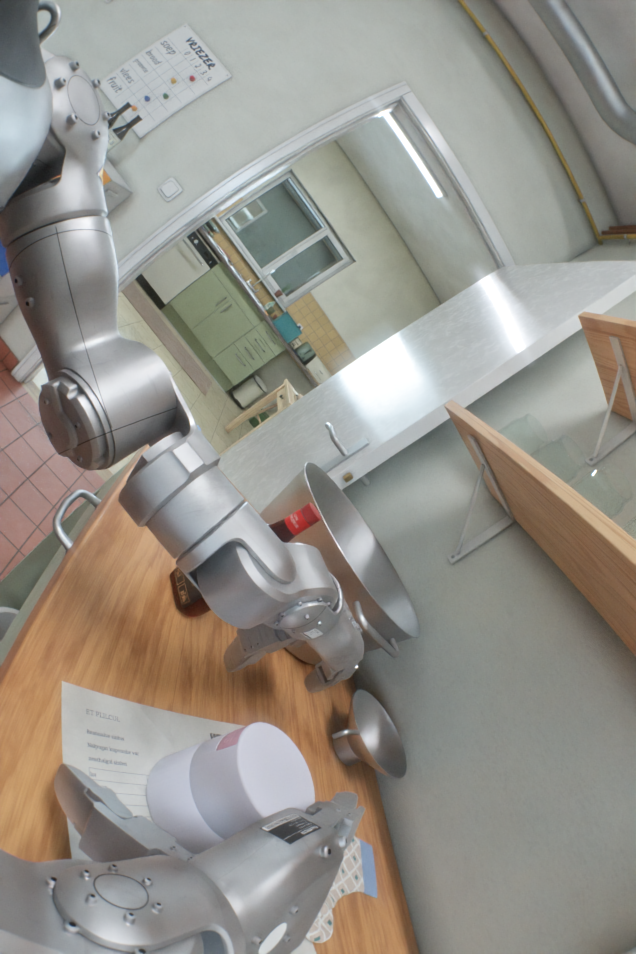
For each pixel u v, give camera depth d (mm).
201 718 332
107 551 364
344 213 4507
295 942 115
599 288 903
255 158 1354
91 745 219
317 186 4325
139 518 229
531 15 1017
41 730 194
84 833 122
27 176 160
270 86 1224
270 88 1228
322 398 1557
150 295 4134
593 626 519
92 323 214
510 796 405
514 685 528
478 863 353
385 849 404
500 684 543
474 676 579
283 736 273
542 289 1133
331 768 449
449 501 941
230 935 78
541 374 1107
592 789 352
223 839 203
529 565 677
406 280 4950
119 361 217
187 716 319
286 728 434
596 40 897
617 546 345
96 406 199
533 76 1273
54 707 214
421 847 406
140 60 1068
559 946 221
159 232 1407
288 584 254
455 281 4196
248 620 245
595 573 450
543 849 327
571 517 432
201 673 377
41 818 152
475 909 305
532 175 1491
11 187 125
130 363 220
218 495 240
